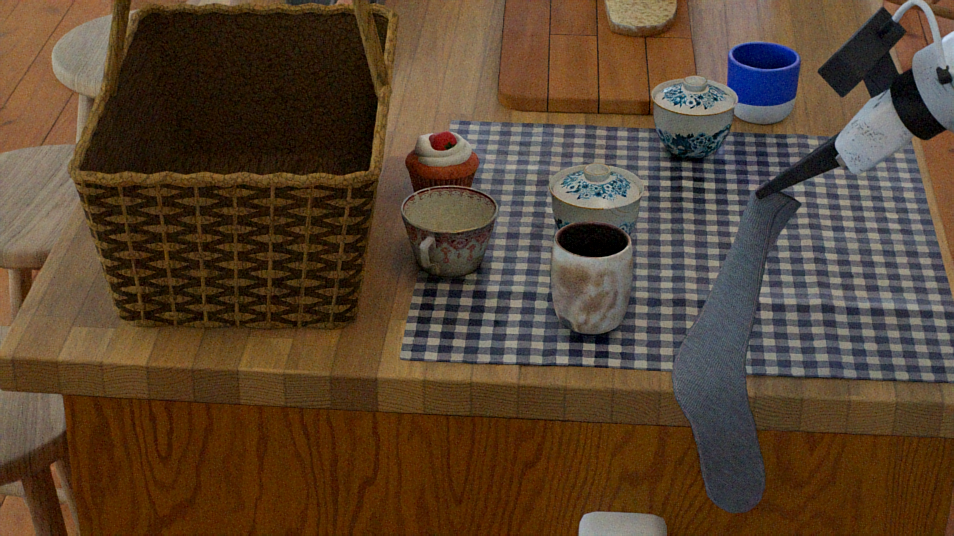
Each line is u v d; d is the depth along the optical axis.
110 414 1.812
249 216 1.752
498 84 2.261
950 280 1.920
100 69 2.949
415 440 1.800
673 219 2.021
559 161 2.132
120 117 1.924
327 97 2.099
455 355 1.794
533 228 1.998
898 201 2.061
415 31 2.440
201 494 1.850
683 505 1.814
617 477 1.804
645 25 2.376
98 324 1.836
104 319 1.844
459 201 1.953
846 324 1.845
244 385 1.781
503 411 1.774
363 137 2.114
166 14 2.065
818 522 1.813
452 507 1.835
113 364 1.781
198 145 2.119
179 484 1.846
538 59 2.319
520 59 2.319
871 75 1.583
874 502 1.797
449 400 1.772
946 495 1.787
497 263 1.940
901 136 1.567
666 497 1.811
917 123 1.566
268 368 1.774
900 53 4.644
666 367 1.779
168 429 1.815
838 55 1.536
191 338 1.817
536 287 1.895
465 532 1.848
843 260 1.951
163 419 1.810
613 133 2.193
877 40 1.588
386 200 2.054
